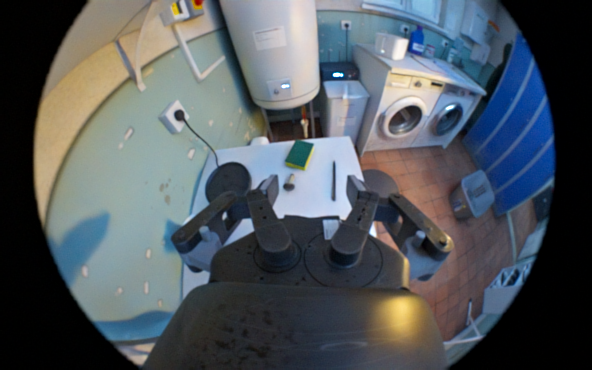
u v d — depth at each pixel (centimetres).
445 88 67.6
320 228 6.5
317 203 41.3
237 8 43.9
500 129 53.6
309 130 162.2
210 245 5.9
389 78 71.8
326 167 47.8
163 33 25.8
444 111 82.3
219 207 8.1
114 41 9.8
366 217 6.1
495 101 52.7
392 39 56.8
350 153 49.8
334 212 39.1
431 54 76.5
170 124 35.3
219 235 7.6
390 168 122.2
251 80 83.7
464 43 58.2
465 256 55.2
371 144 127.0
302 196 43.1
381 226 95.2
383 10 65.2
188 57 40.4
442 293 46.2
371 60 79.0
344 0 67.7
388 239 88.3
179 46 35.5
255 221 6.3
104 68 10.6
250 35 56.6
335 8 74.8
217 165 52.6
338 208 39.5
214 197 44.3
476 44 46.6
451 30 55.6
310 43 67.9
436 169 111.7
